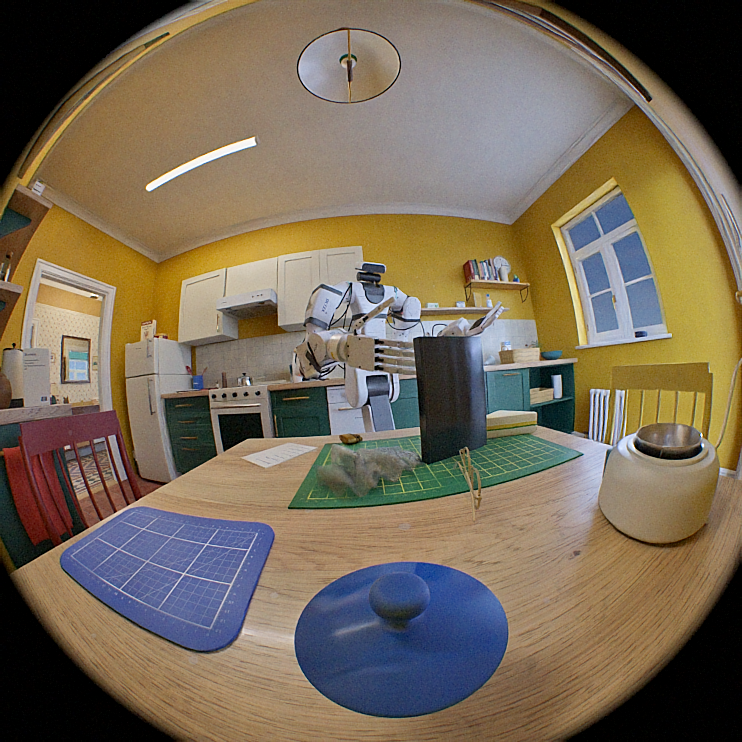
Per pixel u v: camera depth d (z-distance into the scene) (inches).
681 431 3.54
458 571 3.04
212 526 7.67
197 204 63.74
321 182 71.66
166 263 87.39
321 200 82.95
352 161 62.22
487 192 77.08
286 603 4.37
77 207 23.52
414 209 91.59
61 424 9.09
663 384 12.55
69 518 7.73
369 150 57.32
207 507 9.39
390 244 92.14
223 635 2.60
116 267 58.07
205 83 16.07
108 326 58.30
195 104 21.35
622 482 4.35
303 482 13.19
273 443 23.01
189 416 66.08
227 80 18.36
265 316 89.90
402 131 48.69
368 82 16.35
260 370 89.39
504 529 6.85
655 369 13.71
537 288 88.64
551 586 3.47
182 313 75.88
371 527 8.54
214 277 76.87
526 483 9.75
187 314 76.30
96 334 89.74
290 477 14.21
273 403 67.45
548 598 3.12
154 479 62.41
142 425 62.44
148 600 2.56
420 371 14.76
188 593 3.62
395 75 14.23
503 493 9.45
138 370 62.51
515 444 15.35
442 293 92.89
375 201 87.45
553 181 56.05
